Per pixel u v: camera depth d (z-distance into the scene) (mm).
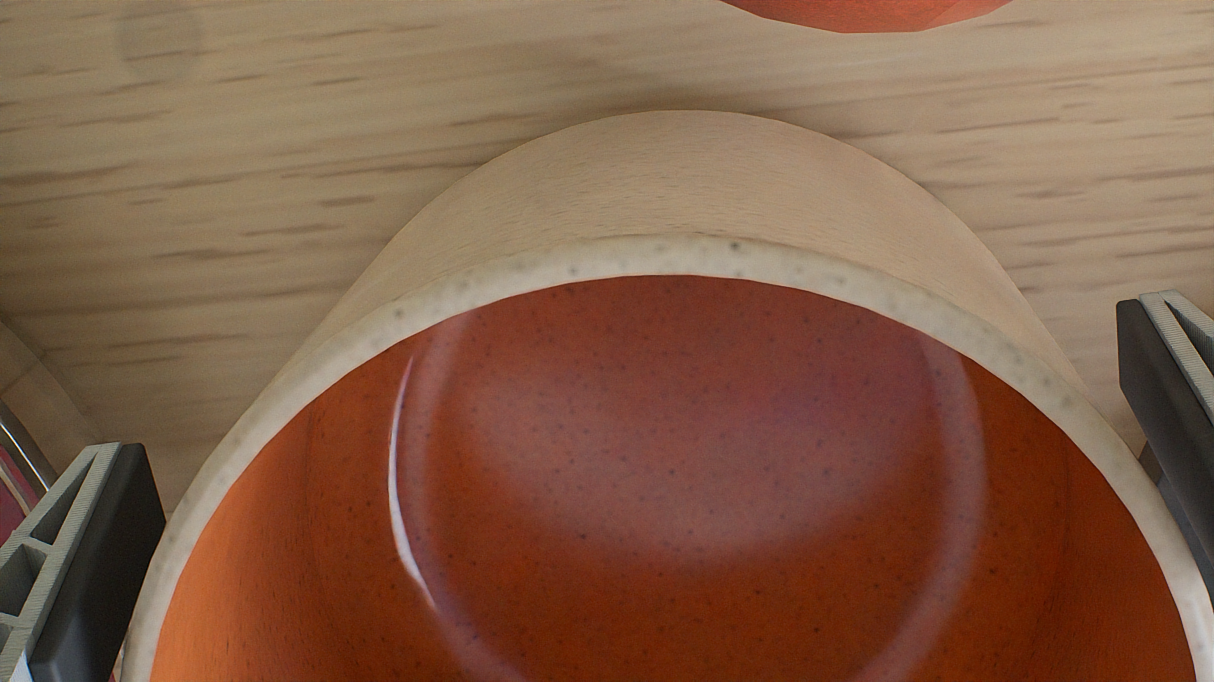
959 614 216
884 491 214
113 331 214
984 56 204
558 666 220
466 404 213
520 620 219
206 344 214
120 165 209
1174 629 141
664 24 204
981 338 129
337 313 148
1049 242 208
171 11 205
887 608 217
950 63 204
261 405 132
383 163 208
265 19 205
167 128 208
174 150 209
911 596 217
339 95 207
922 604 217
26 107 208
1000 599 213
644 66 205
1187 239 208
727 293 210
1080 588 191
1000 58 204
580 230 133
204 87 207
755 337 211
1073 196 207
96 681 140
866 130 206
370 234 210
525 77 206
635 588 218
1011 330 134
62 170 210
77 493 155
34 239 212
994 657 211
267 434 132
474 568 218
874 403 212
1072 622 191
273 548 187
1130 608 165
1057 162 206
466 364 212
